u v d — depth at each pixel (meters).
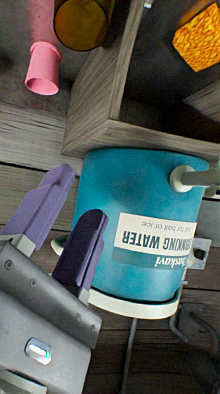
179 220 0.415
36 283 0.109
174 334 0.891
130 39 0.340
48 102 0.603
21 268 0.104
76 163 0.668
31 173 0.640
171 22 0.404
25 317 0.102
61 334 0.118
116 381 0.862
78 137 0.484
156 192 0.398
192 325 0.893
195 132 0.561
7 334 0.095
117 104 0.352
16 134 0.611
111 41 0.373
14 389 0.091
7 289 0.098
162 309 0.441
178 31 0.413
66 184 0.149
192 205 0.423
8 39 0.483
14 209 0.648
